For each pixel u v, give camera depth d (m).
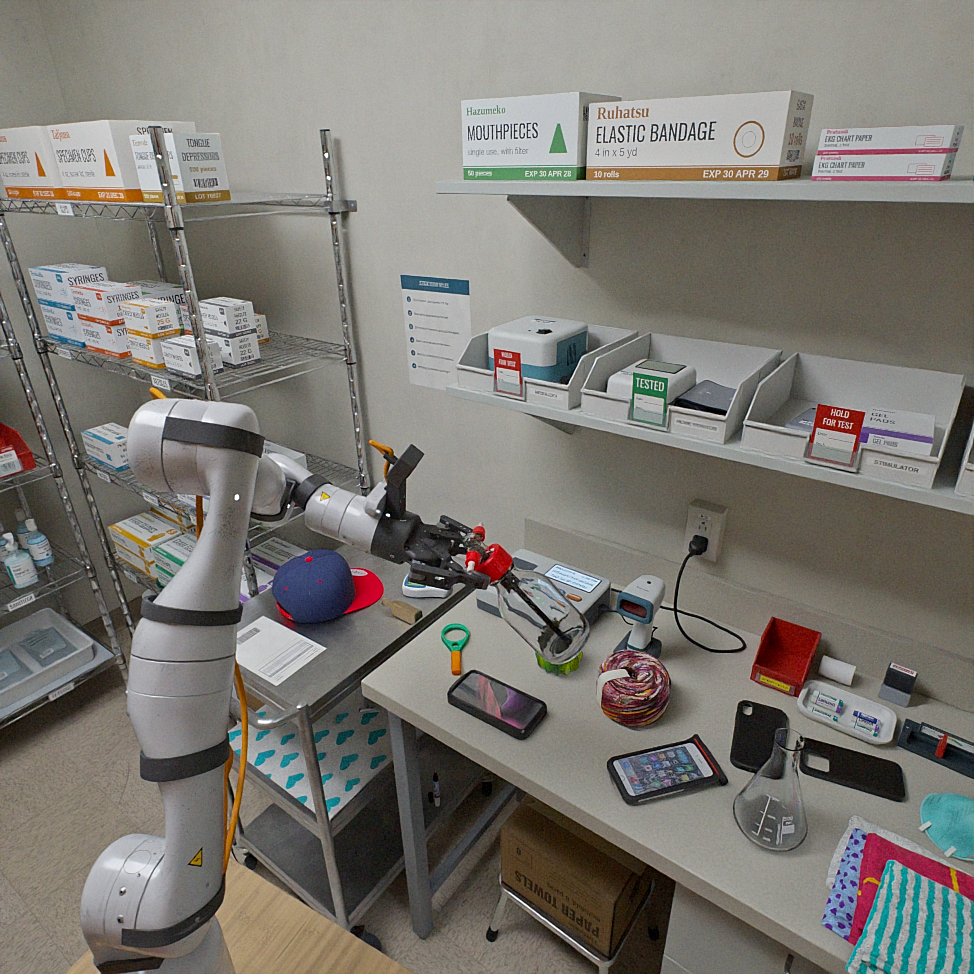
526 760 1.125
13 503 2.438
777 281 1.146
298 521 2.359
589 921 1.459
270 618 1.584
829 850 0.971
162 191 1.310
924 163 0.795
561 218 1.243
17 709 2.181
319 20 1.509
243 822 2.040
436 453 1.810
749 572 1.384
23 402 2.382
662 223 1.225
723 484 1.345
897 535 1.184
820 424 0.905
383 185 1.576
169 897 0.578
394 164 1.534
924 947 0.806
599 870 1.443
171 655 0.590
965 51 0.901
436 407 1.745
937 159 0.786
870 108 0.984
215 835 0.623
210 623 0.604
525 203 1.141
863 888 0.878
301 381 2.047
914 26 0.922
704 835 0.996
